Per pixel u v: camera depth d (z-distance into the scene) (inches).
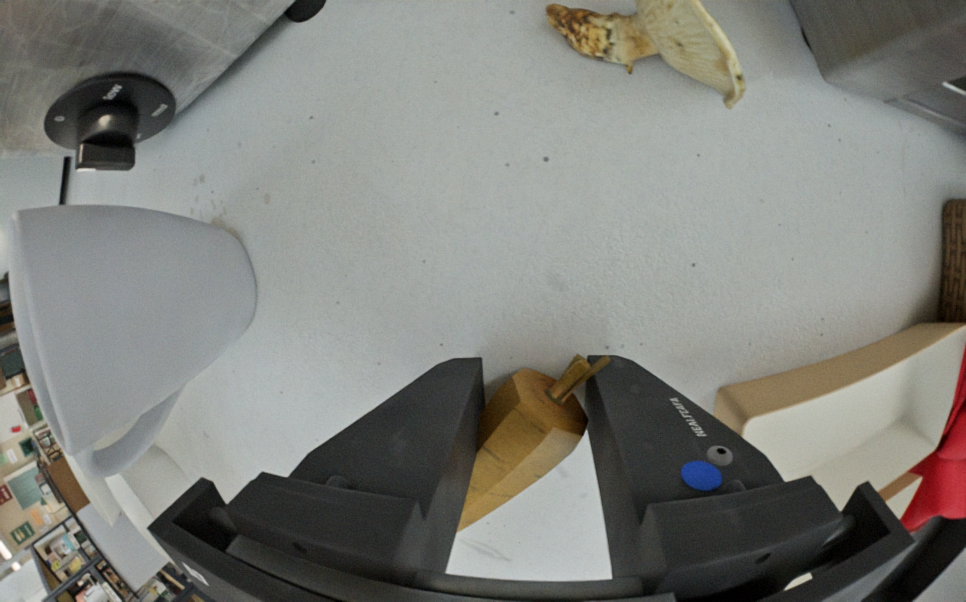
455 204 4.45
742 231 3.66
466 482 3.40
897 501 2.41
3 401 85.48
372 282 4.96
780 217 3.46
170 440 7.73
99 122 2.80
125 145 3.67
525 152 4.11
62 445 2.14
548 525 5.31
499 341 4.74
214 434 6.87
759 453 2.03
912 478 2.09
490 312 4.68
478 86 4.02
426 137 4.32
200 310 3.85
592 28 3.00
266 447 6.42
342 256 4.97
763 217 3.53
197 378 6.53
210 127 5.03
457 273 4.66
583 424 3.80
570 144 3.96
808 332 3.64
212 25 2.96
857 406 3.38
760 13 2.64
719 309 3.96
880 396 3.16
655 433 2.62
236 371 6.09
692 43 2.17
